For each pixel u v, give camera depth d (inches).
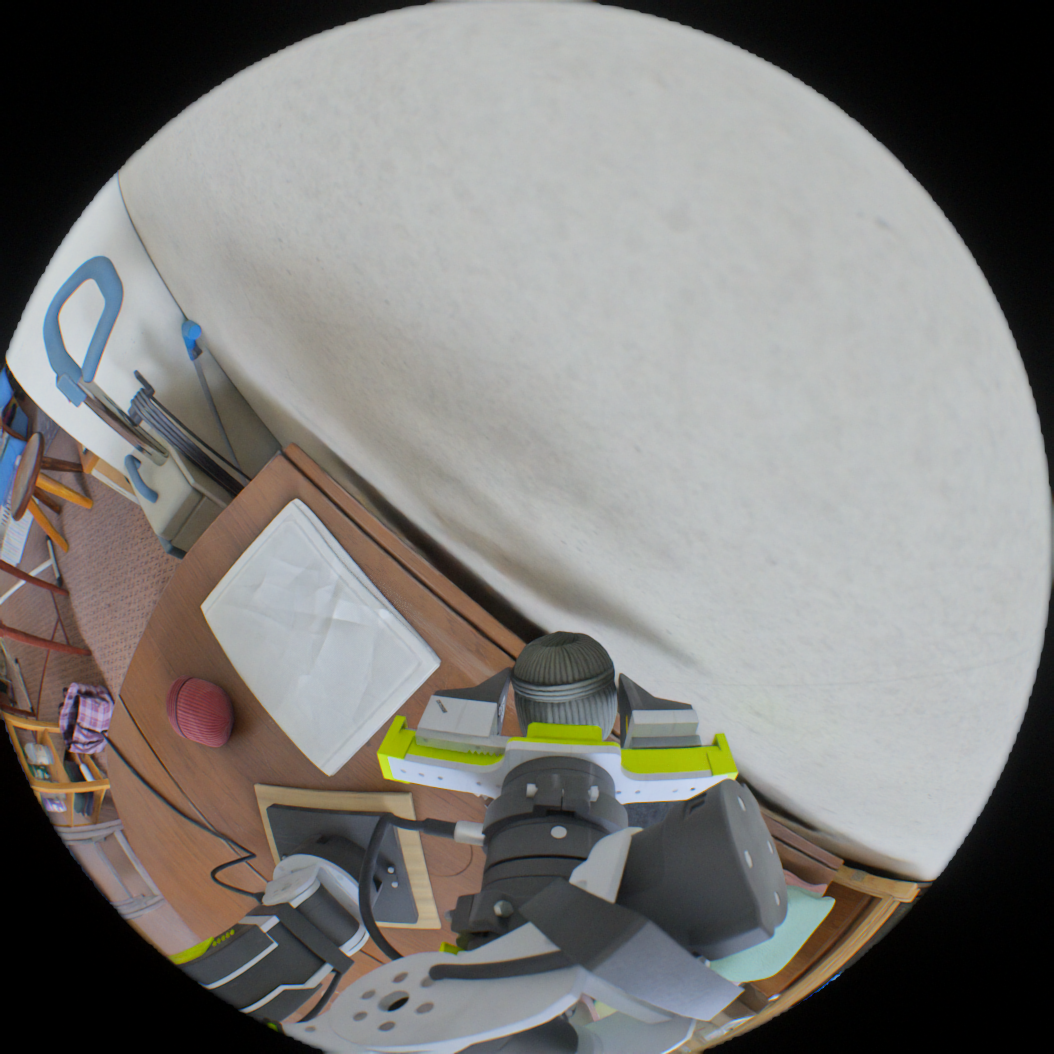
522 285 3.40
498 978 2.13
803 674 5.26
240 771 13.62
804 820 15.92
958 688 2.38
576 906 2.82
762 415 2.79
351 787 14.07
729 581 5.01
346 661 15.20
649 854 3.66
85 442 19.08
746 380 2.65
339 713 14.62
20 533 36.53
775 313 2.03
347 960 6.25
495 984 2.15
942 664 2.54
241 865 12.07
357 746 14.35
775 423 2.75
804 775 9.25
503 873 4.81
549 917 2.87
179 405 27.73
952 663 2.37
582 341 3.56
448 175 2.59
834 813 10.40
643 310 2.81
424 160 2.51
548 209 2.47
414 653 15.52
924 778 3.87
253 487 17.14
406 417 8.37
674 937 2.71
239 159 3.27
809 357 2.08
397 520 22.12
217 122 2.24
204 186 4.39
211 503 22.17
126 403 21.71
